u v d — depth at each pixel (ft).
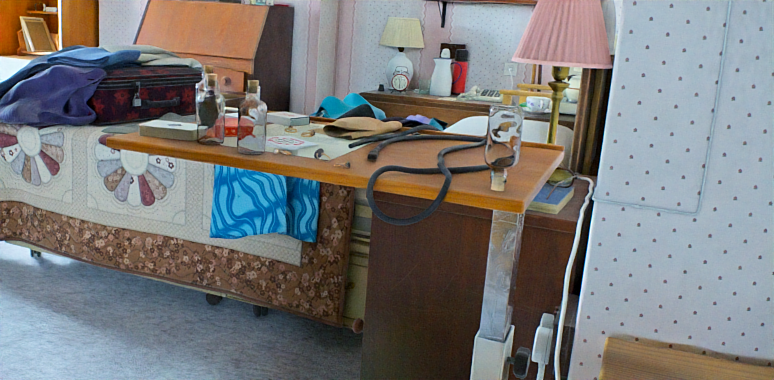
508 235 3.175
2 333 6.571
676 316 3.301
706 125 3.111
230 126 3.504
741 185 3.087
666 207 3.242
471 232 4.259
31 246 8.225
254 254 6.829
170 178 7.124
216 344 6.613
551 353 3.613
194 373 6.064
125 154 7.280
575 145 5.334
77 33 15.426
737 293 3.166
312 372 6.193
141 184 7.278
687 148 3.161
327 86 14.343
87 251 7.670
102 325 6.876
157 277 7.376
